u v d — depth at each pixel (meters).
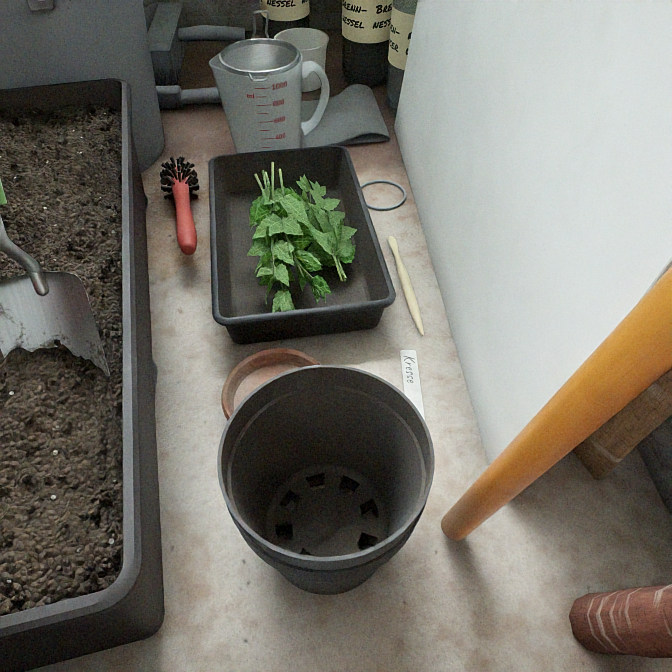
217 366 0.574
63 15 0.605
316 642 0.407
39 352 0.404
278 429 0.424
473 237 0.540
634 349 0.192
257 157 0.742
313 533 0.437
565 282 0.372
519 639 0.409
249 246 0.695
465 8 0.565
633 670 0.397
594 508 0.475
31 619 0.269
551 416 0.253
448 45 0.618
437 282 0.657
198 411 0.538
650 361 0.191
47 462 0.356
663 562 0.446
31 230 0.512
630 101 0.306
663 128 0.280
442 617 0.419
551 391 0.390
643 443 0.503
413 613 0.420
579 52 0.357
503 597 0.428
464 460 0.505
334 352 0.587
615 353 0.202
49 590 0.294
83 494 0.343
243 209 0.745
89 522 0.321
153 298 0.638
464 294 0.564
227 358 0.581
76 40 0.629
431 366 0.575
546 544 0.455
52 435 0.368
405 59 0.839
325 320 0.575
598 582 0.436
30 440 0.364
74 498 0.337
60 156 0.573
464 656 0.402
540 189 0.407
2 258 0.495
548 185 0.395
